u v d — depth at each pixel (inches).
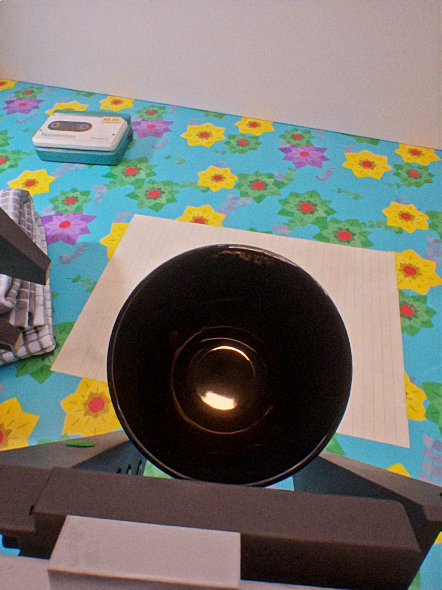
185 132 23.00
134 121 23.87
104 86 25.69
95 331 14.30
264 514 2.08
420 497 2.64
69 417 12.30
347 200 18.94
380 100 20.81
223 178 20.12
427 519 2.32
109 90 25.79
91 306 15.02
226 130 23.11
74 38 23.89
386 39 18.71
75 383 13.03
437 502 2.53
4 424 12.16
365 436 11.85
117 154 20.55
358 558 2.03
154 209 18.62
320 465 4.56
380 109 21.15
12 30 24.84
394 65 19.40
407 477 3.59
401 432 11.91
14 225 5.81
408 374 13.14
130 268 16.24
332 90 21.25
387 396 12.64
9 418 12.28
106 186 19.78
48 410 12.44
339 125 22.53
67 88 26.74
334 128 22.75
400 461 11.39
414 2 17.32
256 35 20.47
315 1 18.53
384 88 20.32
